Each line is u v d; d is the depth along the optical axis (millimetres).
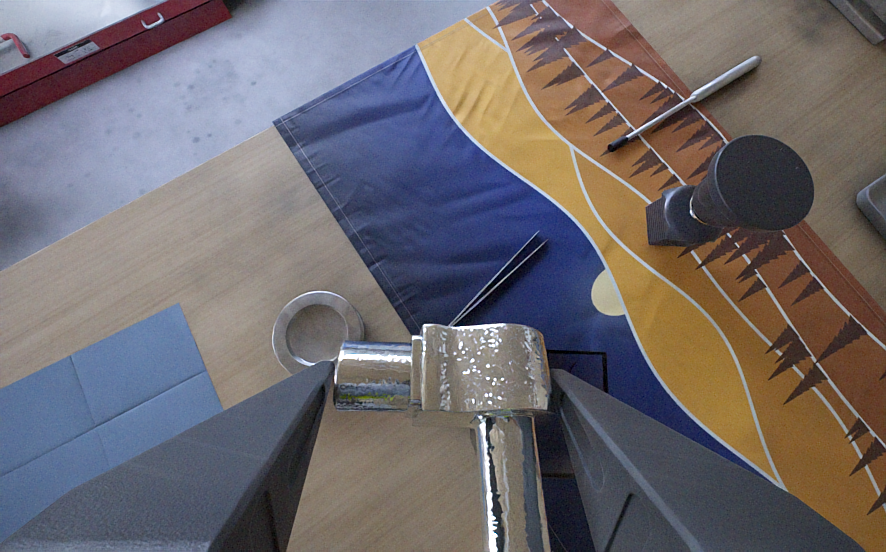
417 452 281
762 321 317
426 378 88
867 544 285
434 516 273
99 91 1293
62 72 1217
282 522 67
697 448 72
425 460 280
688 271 323
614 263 321
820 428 301
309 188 320
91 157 1242
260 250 307
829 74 377
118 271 297
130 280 296
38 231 1181
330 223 315
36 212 1193
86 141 1252
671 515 54
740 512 56
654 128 351
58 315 287
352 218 316
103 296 292
